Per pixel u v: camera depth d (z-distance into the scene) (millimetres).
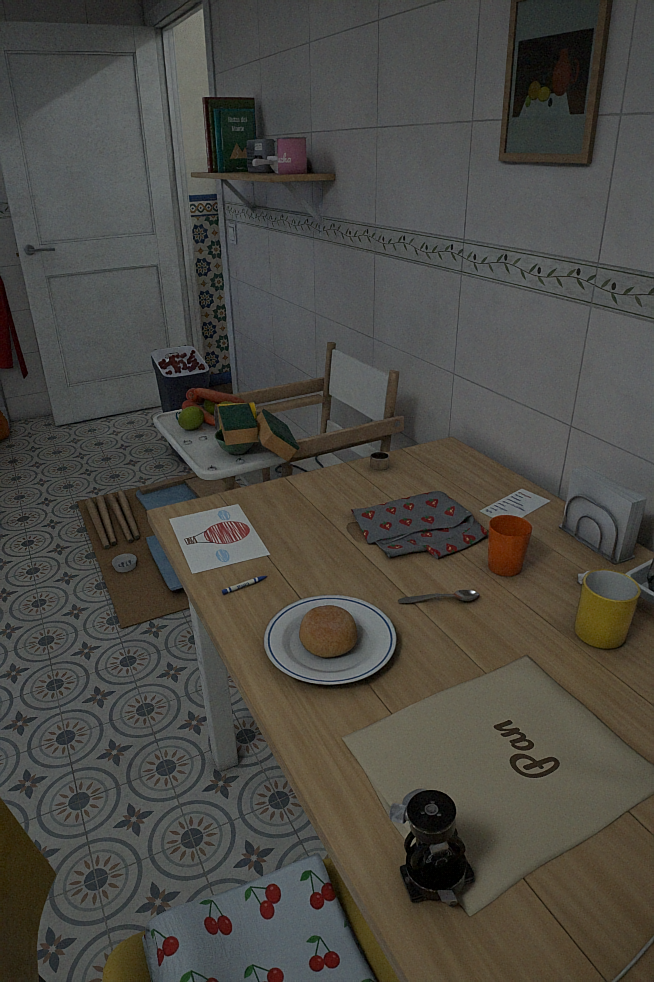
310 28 1852
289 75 2031
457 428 1681
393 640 951
